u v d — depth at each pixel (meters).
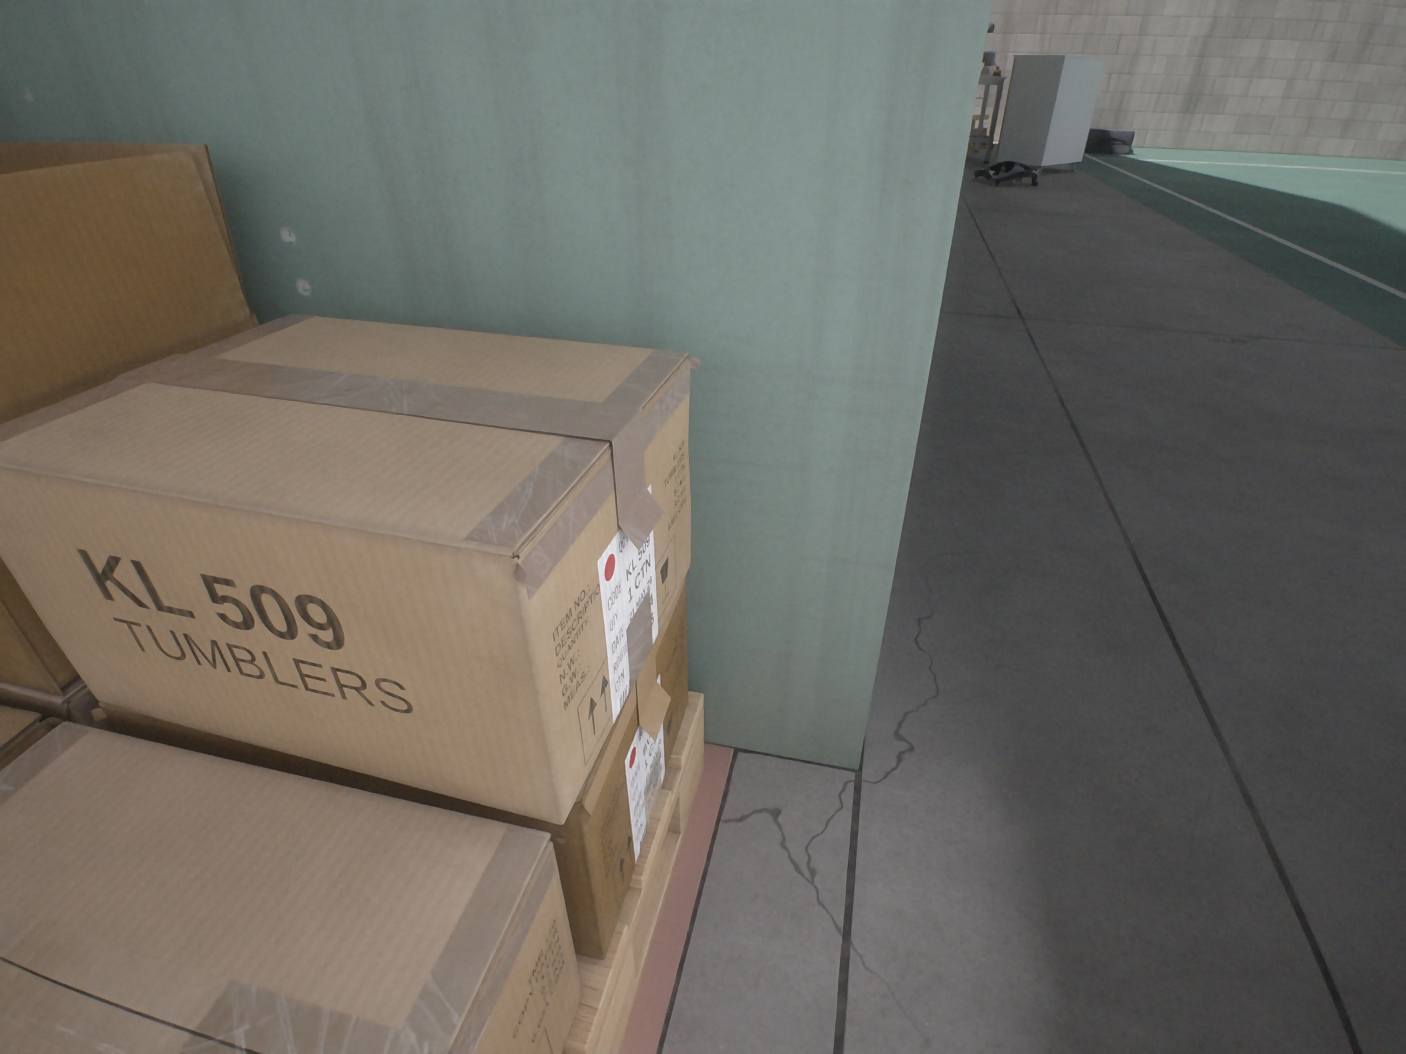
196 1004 0.329
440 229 0.603
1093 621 1.076
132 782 0.433
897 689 0.953
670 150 0.531
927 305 0.549
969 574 1.174
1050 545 1.249
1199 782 0.829
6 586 0.450
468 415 0.425
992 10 8.515
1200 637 1.047
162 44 0.571
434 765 0.414
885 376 0.586
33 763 0.443
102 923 0.360
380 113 0.563
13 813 0.413
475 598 0.329
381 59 0.541
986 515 1.332
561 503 0.350
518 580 0.312
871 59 0.473
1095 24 8.368
